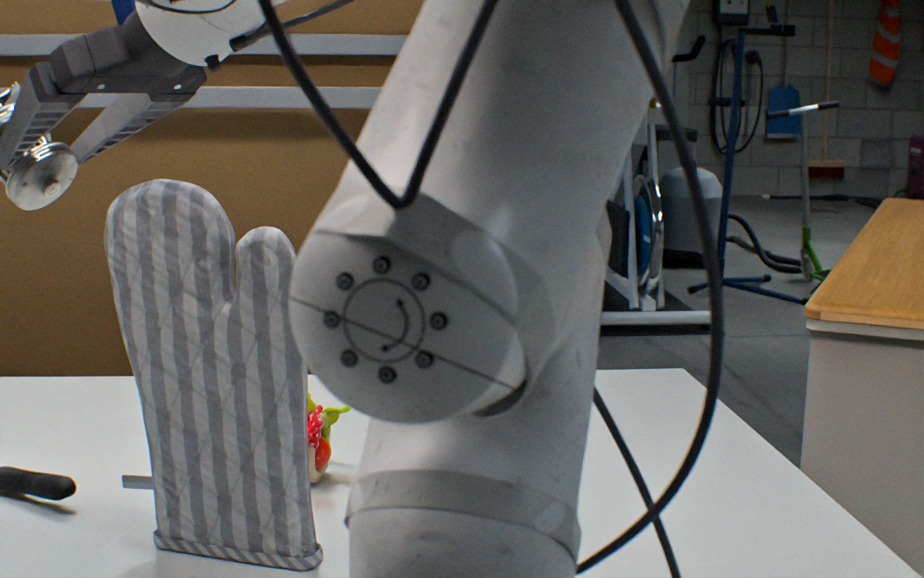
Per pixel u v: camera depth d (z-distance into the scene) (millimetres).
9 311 2114
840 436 2123
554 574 652
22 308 2116
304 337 563
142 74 1071
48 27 2029
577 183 579
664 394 1792
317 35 2060
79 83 1041
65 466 1458
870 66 9194
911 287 2223
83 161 1203
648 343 5109
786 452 3850
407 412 558
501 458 662
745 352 4994
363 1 2082
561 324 607
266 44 2053
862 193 9406
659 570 1221
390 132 582
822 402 2126
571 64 576
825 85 9191
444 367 542
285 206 2135
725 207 5938
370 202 550
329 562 1227
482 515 636
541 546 642
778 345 5107
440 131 536
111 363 2153
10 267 2100
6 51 2005
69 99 1066
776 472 1488
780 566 1229
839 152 9330
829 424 2127
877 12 9184
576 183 579
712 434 1623
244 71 2082
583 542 1286
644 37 549
